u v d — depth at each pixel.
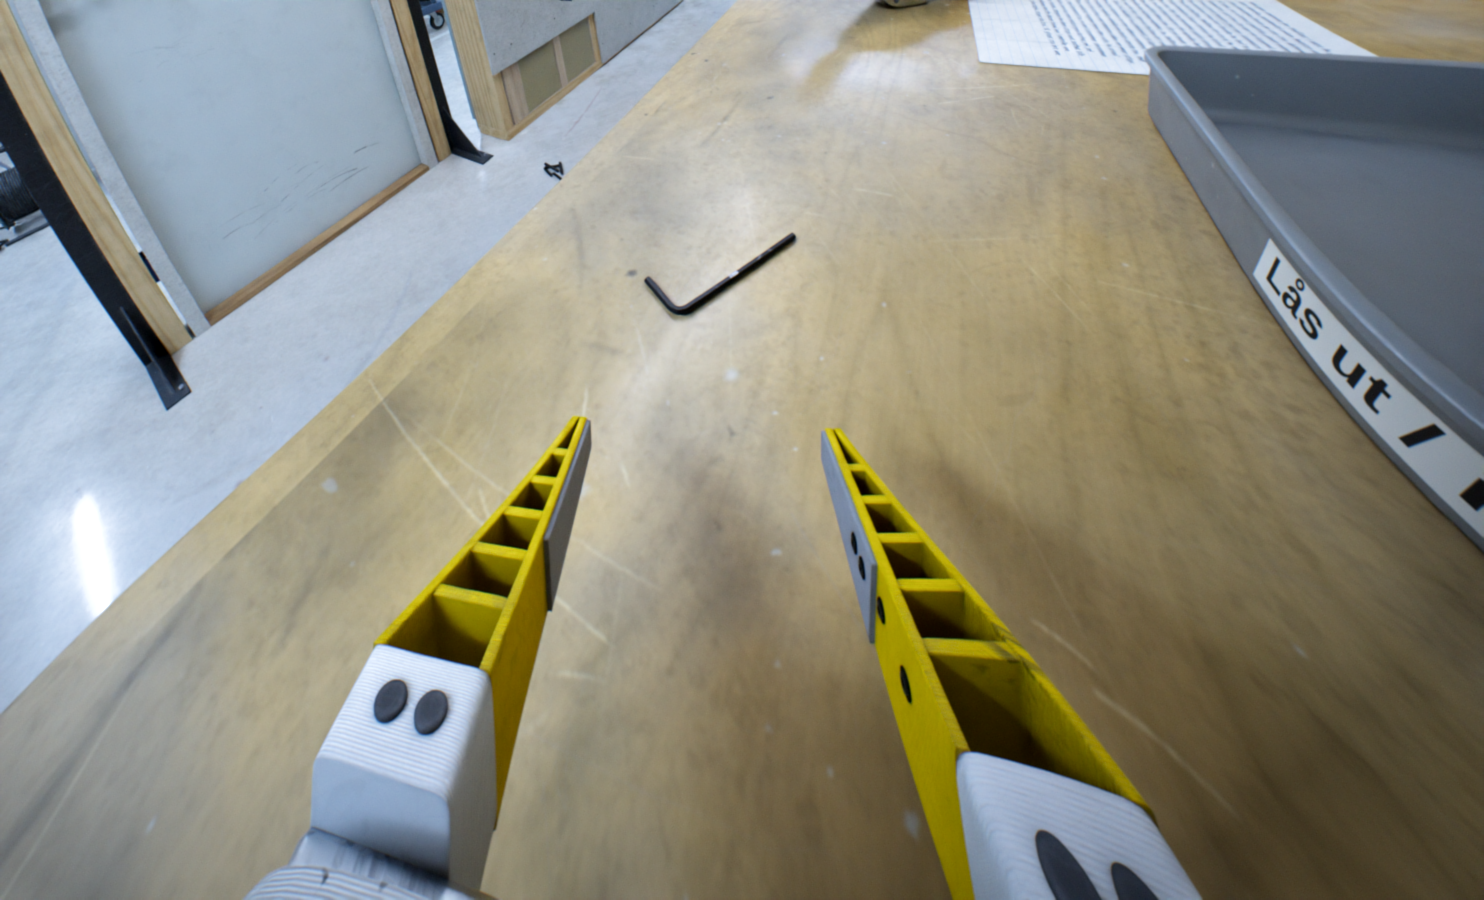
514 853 0.074
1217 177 0.164
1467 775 0.073
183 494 0.813
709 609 0.103
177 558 0.121
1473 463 0.085
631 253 0.225
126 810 0.084
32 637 0.627
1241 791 0.071
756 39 0.430
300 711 0.092
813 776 0.076
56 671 0.101
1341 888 0.067
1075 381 0.133
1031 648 0.085
